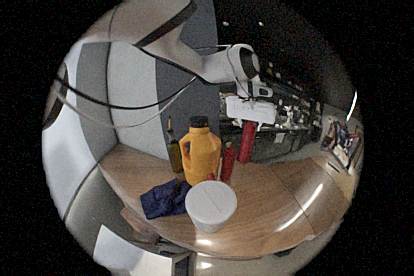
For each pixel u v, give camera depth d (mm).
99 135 533
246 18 275
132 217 351
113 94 526
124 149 698
